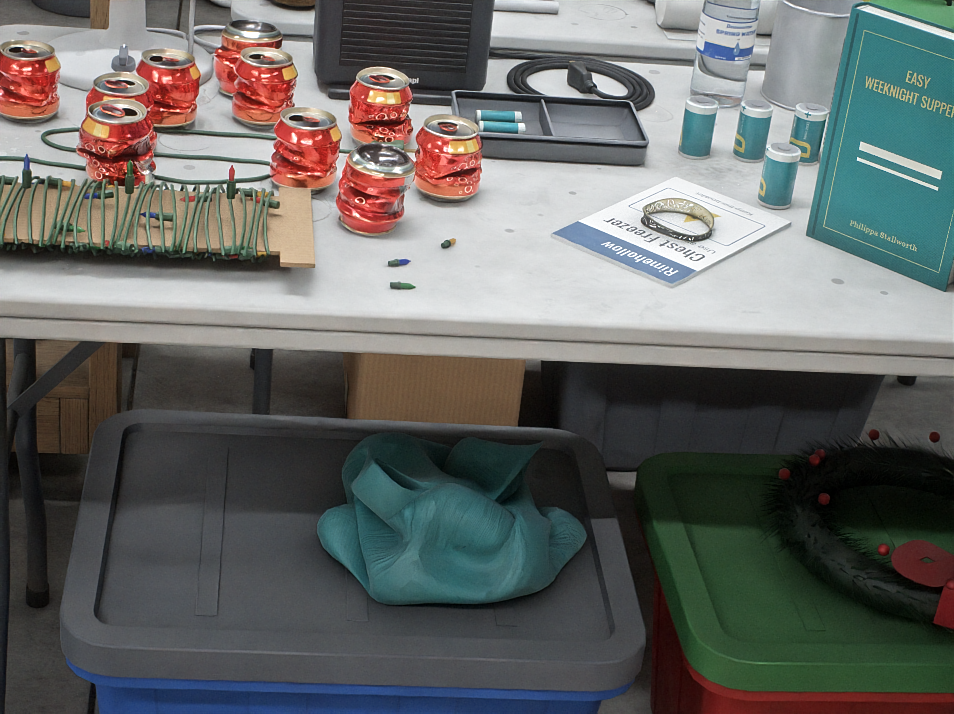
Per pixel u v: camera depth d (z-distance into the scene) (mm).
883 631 2023
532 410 3003
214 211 1736
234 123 1983
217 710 1951
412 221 1814
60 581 2487
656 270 1763
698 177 1981
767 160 1910
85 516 2046
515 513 1981
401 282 1698
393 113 1929
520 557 1961
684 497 2218
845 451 2226
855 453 2225
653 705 2344
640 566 2652
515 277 1730
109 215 1702
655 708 2341
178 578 1980
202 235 1679
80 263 1667
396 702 1961
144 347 3055
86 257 1679
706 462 2275
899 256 1814
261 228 1708
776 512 2210
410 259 1741
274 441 2236
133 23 2051
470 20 2054
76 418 2559
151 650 1861
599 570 2061
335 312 1640
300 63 2158
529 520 1981
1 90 1917
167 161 1880
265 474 2171
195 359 3037
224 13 4503
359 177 1742
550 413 2961
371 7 2036
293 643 1889
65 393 2539
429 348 1669
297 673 1889
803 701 2016
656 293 1730
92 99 1841
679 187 1942
